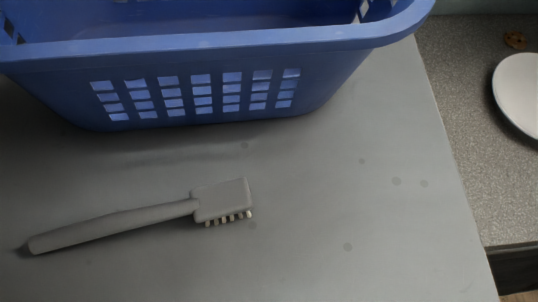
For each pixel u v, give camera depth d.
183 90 0.533
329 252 0.570
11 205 0.565
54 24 0.653
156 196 0.586
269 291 0.542
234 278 0.546
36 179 0.584
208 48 0.425
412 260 0.574
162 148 0.618
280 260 0.560
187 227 0.570
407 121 0.671
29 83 0.481
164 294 0.531
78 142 0.613
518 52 1.203
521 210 0.988
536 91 1.137
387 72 0.711
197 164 0.611
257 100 0.586
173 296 0.531
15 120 0.620
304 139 0.643
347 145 0.644
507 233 0.960
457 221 0.603
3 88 0.642
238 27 0.724
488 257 1.030
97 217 0.533
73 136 0.616
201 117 0.614
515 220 0.976
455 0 1.208
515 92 1.129
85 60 0.414
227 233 0.571
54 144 0.608
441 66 1.158
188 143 0.625
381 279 0.560
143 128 0.624
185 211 0.542
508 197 1.000
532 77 1.154
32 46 0.409
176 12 0.709
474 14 1.255
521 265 1.163
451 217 0.605
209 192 0.554
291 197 0.600
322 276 0.555
